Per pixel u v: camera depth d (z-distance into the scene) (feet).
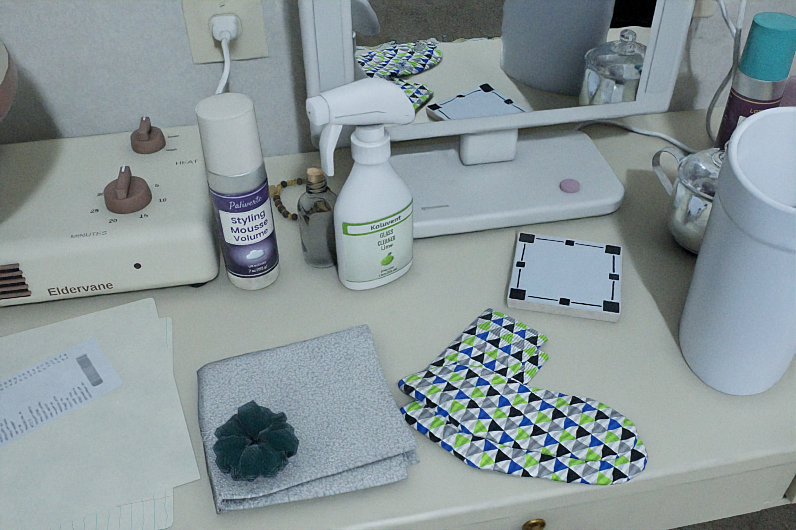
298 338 2.156
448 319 2.204
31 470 1.821
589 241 2.408
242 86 2.760
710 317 1.893
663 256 2.405
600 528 2.056
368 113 1.953
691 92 3.142
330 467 1.769
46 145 2.529
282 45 2.688
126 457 1.848
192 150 2.483
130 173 2.258
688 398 1.961
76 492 1.773
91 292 2.242
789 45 2.256
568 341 2.127
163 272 2.233
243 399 1.934
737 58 2.524
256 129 2.023
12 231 2.163
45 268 2.154
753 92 2.366
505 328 2.133
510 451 1.829
